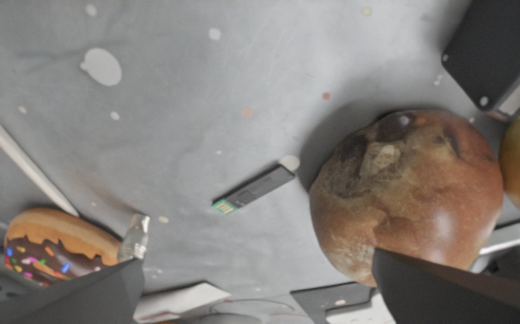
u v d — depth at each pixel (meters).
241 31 0.106
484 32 0.085
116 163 0.156
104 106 0.129
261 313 0.341
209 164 0.157
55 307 0.055
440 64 0.112
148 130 0.140
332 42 0.108
